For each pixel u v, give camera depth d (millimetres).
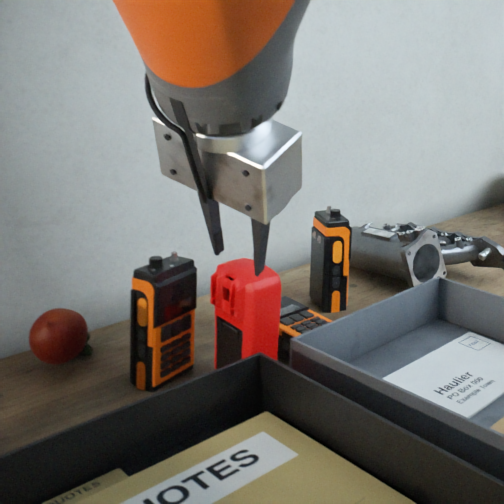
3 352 796
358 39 1190
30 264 809
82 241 854
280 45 476
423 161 1360
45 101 805
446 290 916
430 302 912
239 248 1038
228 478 575
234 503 546
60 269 837
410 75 1305
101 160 863
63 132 824
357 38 1188
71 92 827
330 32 1139
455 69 1413
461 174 1464
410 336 870
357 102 1203
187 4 413
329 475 585
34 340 730
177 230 954
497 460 575
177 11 418
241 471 585
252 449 615
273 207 561
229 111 487
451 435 603
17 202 792
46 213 818
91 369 763
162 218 935
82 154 844
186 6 414
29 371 752
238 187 550
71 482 558
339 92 1167
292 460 602
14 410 679
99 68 850
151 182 918
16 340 805
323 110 1143
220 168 548
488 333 879
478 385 752
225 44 440
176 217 951
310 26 1104
